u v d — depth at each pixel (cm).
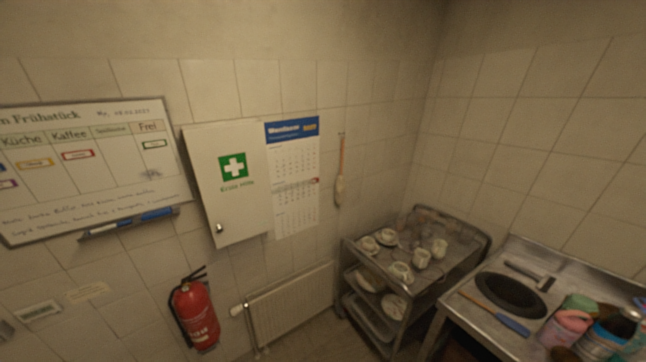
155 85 70.9
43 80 58.7
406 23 111.6
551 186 101.7
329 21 91.3
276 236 124.6
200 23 70.4
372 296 132.9
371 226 173.0
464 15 114.6
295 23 84.9
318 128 109.6
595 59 82.8
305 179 118.6
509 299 129.0
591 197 92.0
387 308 122.9
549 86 94.7
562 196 99.4
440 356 122.2
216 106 82.5
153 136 75.3
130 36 63.6
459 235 139.0
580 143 91.0
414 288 105.0
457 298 98.0
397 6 104.9
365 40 103.5
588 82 85.6
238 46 78.3
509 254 120.5
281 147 103.2
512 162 112.1
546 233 107.3
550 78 93.8
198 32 71.1
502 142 113.7
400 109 135.4
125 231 83.8
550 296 96.4
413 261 117.0
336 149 121.7
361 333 163.1
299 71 93.3
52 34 56.4
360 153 132.9
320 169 121.7
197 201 93.4
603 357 71.9
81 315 87.9
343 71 104.2
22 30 53.8
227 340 139.7
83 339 92.2
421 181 161.4
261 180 88.3
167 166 81.2
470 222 137.8
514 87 104.5
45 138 62.4
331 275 154.0
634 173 81.4
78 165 68.4
